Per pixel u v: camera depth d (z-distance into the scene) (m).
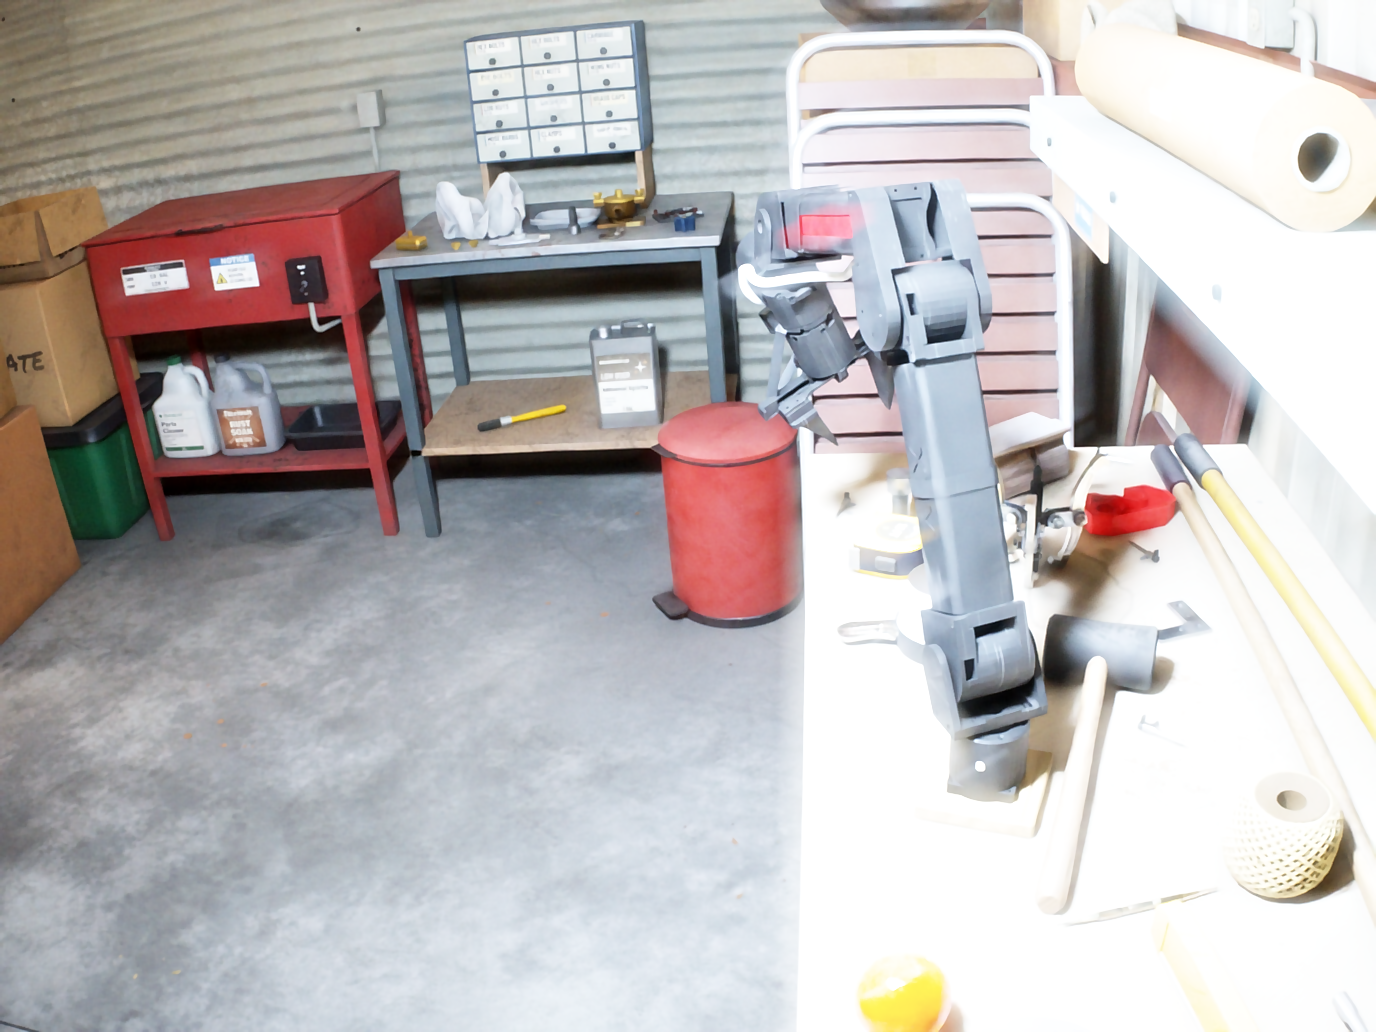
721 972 1.735
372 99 3.053
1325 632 1.015
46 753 2.308
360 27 3.025
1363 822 0.824
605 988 1.719
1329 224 0.753
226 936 1.831
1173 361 1.784
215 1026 1.648
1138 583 1.178
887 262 0.825
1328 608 1.101
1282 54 1.287
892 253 0.826
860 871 0.850
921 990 0.674
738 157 3.141
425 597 2.830
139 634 2.749
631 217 2.834
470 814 2.106
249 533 3.216
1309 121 0.722
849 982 0.755
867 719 1.017
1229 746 0.932
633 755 2.237
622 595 2.778
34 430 2.881
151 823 2.100
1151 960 0.739
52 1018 1.633
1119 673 0.996
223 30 3.043
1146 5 1.617
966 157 1.825
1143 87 0.977
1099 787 0.907
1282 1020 0.671
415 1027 1.657
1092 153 1.101
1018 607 0.854
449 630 2.687
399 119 3.142
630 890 1.910
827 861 0.863
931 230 0.867
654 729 2.306
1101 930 0.771
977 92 1.832
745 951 1.771
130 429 3.055
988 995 0.732
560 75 2.846
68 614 2.859
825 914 0.814
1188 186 0.896
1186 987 0.697
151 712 2.442
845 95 1.853
